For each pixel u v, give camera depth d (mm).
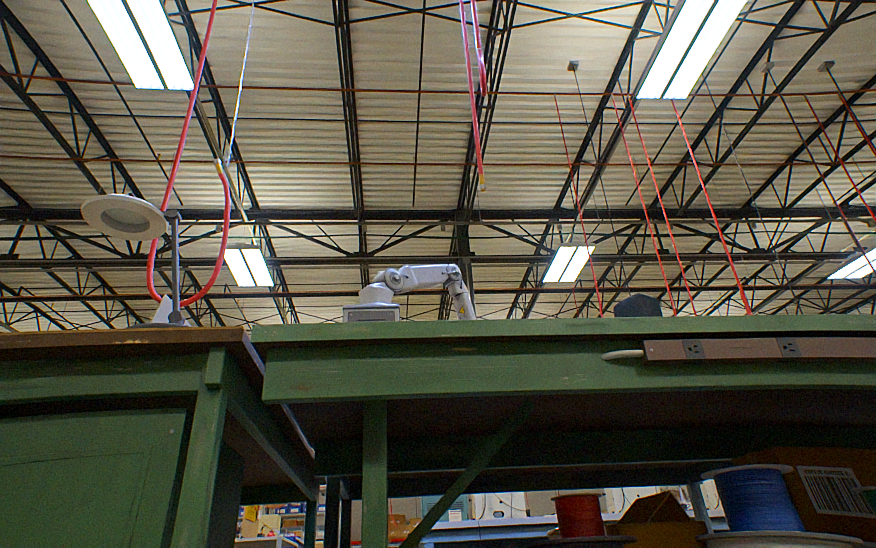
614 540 1207
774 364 1152
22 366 1062
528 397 1494
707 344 1126
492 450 1425
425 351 1109
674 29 5341
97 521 984
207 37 2285
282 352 1087
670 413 1721
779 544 1178
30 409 1322
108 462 1029
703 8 5169
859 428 1955
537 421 1728
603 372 1115
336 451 1781
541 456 1820
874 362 1166
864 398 1637
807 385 1139
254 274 8970
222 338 1055
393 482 2492
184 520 944
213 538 1248
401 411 1547
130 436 1053
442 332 1090
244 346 1079
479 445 1822
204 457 994
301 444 1816
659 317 1143
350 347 1101
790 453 1555
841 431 1944
